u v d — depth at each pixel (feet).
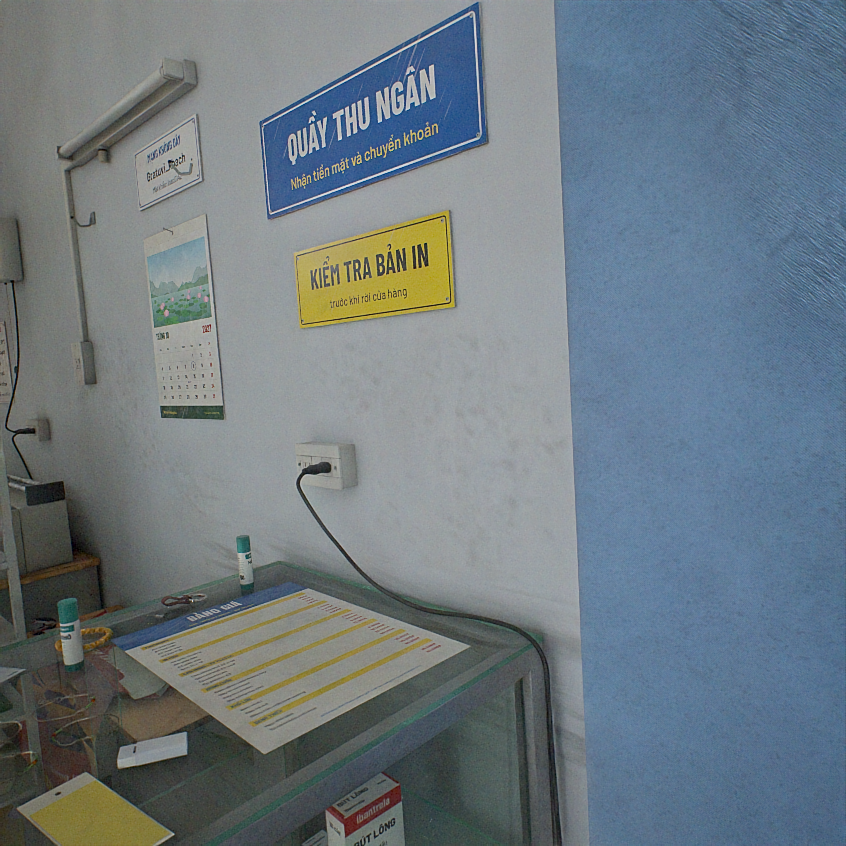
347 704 2.325
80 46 5.465
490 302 2.828
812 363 1.748
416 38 2.929
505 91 2.659
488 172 2.761
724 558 1.976
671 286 2.009
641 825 2.276
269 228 3.892
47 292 6.681
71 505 6.890
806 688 1.845
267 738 2.143
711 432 1.968
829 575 1.785
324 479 3.591
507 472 2.865
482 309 2.862
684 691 2.125
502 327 2.799
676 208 1.973
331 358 3.623
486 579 3.017
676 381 2.032
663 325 2.038
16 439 8.028
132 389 5.499
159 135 4.696
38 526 6.148
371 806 2.587
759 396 1.837
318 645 2.835
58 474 7.072
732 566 1.957
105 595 6.483
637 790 2.272
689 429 2.020
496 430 2.882
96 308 5.843
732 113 1.815
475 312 2.891
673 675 2.144
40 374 7.121
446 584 3.199
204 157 4.308
